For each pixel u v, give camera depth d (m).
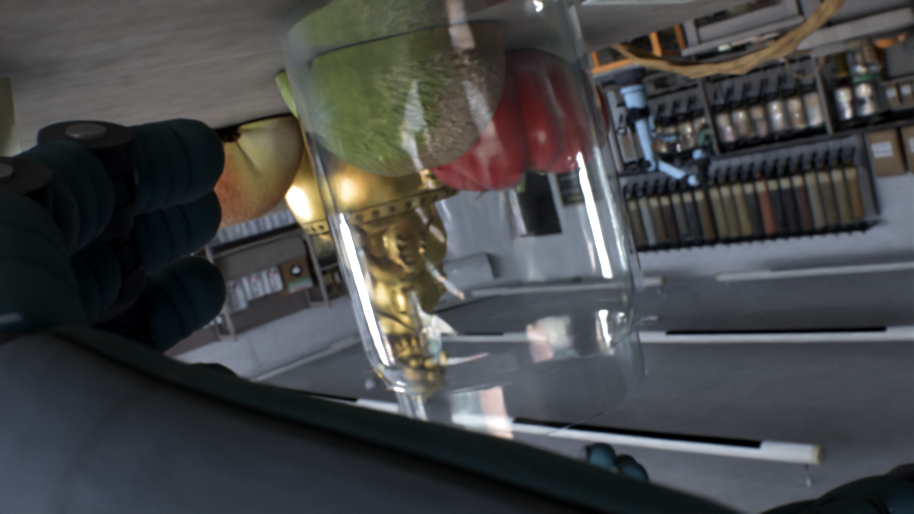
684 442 3.458
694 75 0.722
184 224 0.127
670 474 3.537
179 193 0.106
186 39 0.191
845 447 3.275
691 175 3.648
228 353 7.643
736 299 6.224
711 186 6.613
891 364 4.008
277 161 0.406
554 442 4.313
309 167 0.489
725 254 7.072
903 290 5.194
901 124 5.279
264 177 0.404
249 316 7.772
